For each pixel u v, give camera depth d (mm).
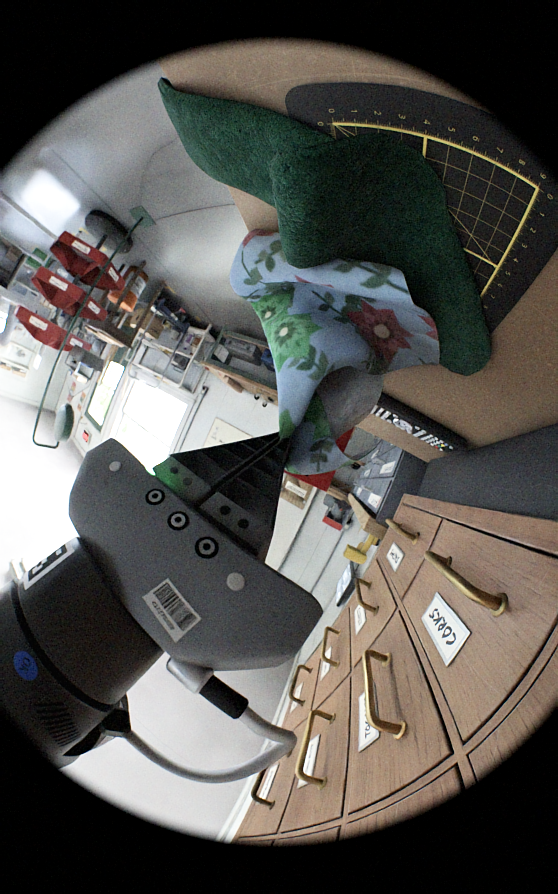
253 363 2481
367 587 385
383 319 161
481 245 61
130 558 60
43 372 3493
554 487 95
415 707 94
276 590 64
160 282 1893
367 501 756
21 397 3125
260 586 64
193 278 1626
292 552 2178
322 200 60
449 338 126
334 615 1598
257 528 91
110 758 319
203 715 914
